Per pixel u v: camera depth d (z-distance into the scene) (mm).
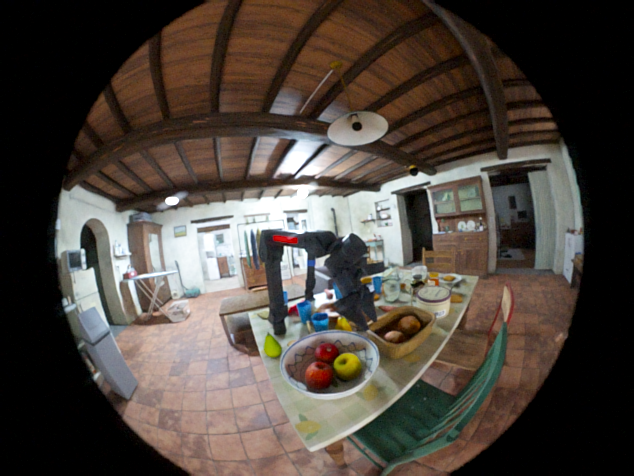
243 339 1705
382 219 4979
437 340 405
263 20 233
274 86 860
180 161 1538
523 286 1055
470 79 453
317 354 409
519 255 2079
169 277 3169
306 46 536
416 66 610
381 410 228
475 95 585
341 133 863
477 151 1799
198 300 3109
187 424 318
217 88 686
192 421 374
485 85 327
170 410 353
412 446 155
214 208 3888
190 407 505
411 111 1273
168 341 1328
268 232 569
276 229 600
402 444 184
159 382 585
